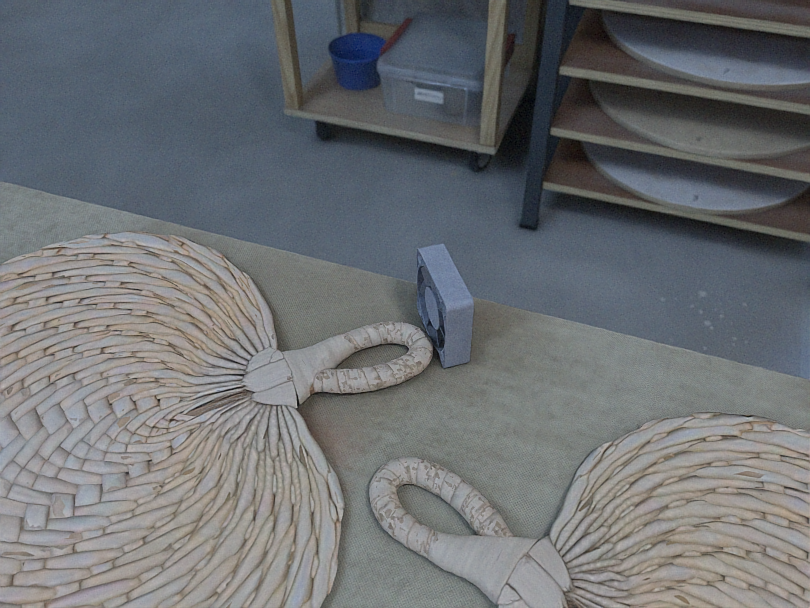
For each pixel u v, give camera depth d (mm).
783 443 372
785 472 361
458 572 324
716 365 413
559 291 1566
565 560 327
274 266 475
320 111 1830
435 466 358
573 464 370
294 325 439
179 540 343
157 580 329
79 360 418
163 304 448
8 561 336
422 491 361
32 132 2022
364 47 1941
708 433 377
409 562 336
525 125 2010
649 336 1474
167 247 481
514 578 317
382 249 1667
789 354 1436
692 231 1694
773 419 387
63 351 423
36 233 501
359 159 1911
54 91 2172
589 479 360
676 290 1562
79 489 361
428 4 2023
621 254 1643
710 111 1522
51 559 336
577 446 378
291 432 377
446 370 414
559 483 363
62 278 465
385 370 398
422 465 358
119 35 2414
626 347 423
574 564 326
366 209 1768
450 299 381
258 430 378
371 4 2083
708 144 1440
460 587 328
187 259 473
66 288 457
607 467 364
